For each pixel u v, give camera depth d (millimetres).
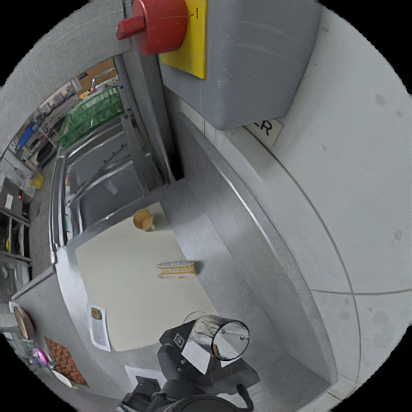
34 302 246
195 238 410
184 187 471
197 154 248
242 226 216
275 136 103
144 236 408
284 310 189
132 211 438
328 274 103
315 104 56
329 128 57
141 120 486
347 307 75
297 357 194
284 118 86
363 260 59
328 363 72
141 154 549
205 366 256
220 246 402
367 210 51
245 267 307
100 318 296
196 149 239
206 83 51
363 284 57
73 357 186
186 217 433
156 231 415
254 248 209
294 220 133
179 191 465
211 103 58
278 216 157
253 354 271
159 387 195
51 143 1617
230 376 75
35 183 1373
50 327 221
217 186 235
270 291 220
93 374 171
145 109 276
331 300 101
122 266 372
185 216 434
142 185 474
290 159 104
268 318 316
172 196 458
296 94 63
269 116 74
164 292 350
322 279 113
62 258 362
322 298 117
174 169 603
